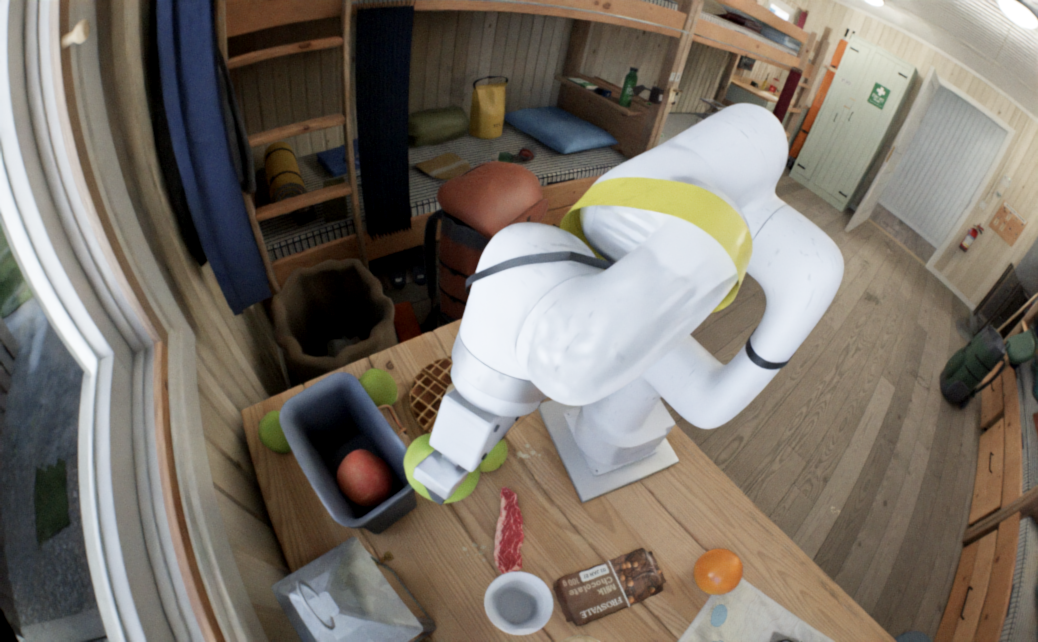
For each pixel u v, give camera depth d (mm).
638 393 525
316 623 218
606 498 603
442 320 1476
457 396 257
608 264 240
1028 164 2359
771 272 345
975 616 780
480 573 474
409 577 441
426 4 982
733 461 1523
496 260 233
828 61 3801
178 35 206
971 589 939
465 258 1266
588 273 222
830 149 3914
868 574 1183
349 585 270
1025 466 1203
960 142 3709
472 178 1212
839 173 3938
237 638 170
